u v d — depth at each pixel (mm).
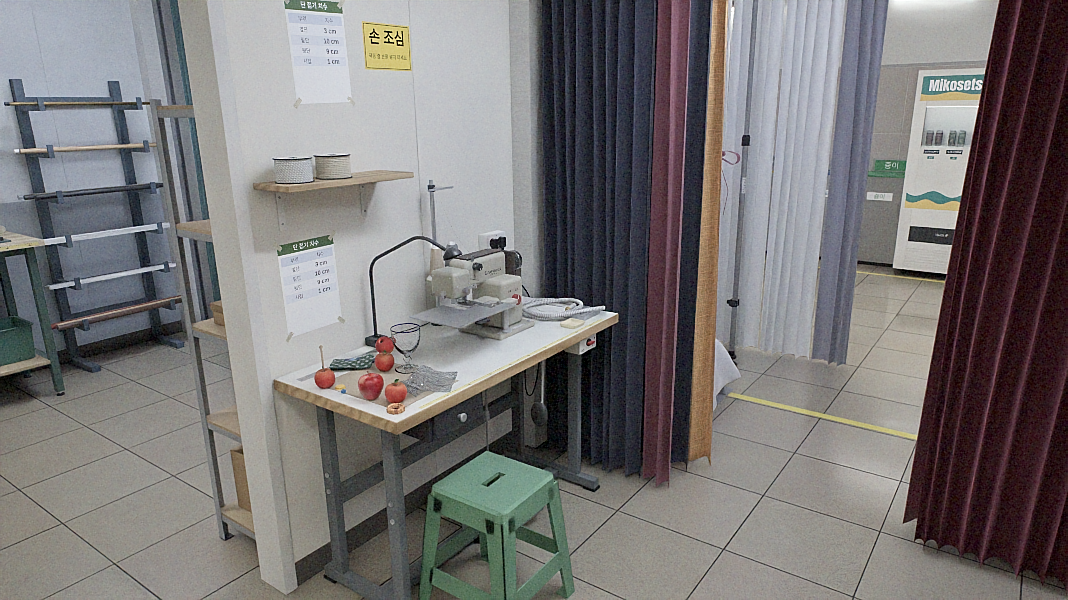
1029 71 2040
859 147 3896
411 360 2287
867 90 3746
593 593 2304
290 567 2312
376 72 2306
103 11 4367
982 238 2208
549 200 2939
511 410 3242
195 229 2220
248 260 2017
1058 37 2006
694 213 2785
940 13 6366
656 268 2730
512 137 2935
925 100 5937
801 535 2596
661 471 2905
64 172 4328
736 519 2700
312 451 2328
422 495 2813
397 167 2444
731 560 2460
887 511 2739
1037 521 2311
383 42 2310
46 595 2338
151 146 4408
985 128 2133
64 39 4221
